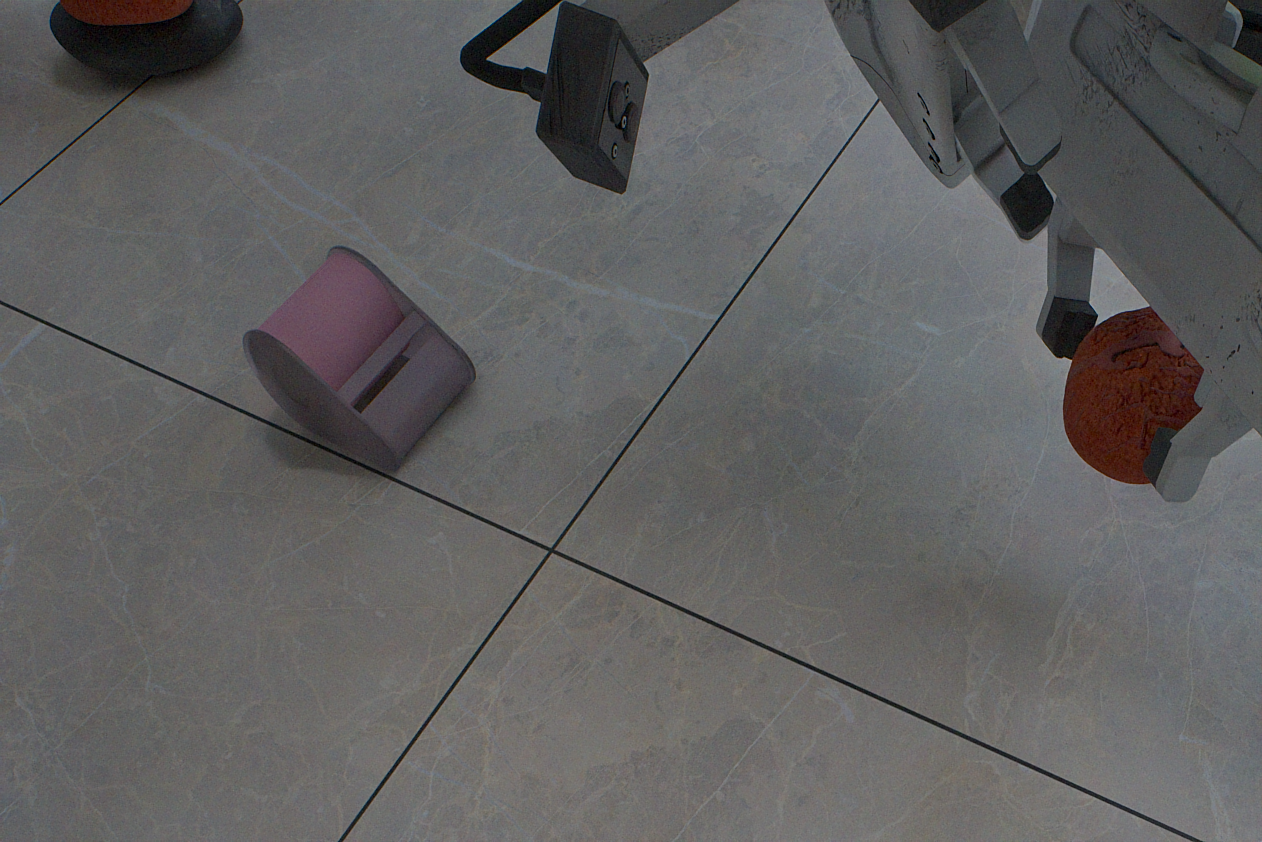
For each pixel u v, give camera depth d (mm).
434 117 694
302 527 557
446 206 659
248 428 585
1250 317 416
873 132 686
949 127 512
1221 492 564
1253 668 519
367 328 567
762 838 483
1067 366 602
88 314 621
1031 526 555
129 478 571
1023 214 521
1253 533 553
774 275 633
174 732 507
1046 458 574
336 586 541
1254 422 420
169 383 599
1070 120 478
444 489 567
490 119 693
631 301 624
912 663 521
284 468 573
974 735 505
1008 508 560
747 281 631
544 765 499
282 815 489
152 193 665
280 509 562
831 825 486
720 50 722
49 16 741
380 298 571
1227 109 410
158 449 579
